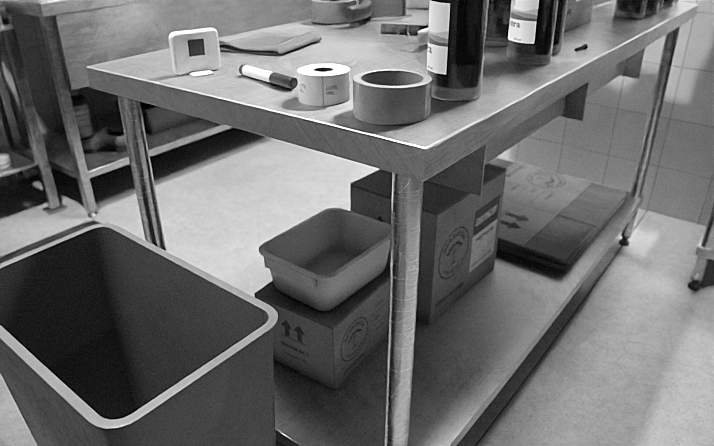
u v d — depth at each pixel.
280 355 1.266
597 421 1.366
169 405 0.668
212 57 0.932
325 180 2.651
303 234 1.290
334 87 0.747
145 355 1.115
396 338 0.801
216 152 2.988
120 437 0.632
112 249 1.039
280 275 1.190
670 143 2.188
